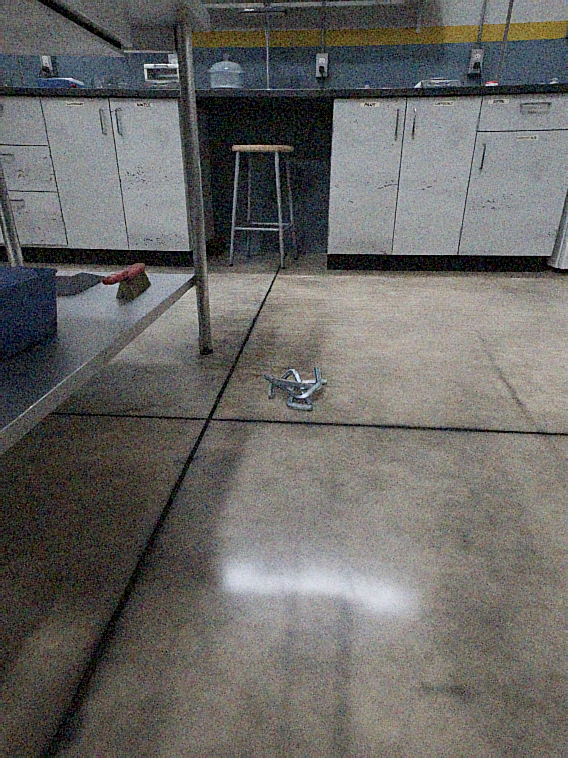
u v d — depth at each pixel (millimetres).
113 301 1184
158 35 1228
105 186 2710
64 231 2828
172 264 2925
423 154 2526
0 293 783
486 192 2575
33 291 865
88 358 832
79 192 2734
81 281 1266
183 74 1250
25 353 852
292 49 2961
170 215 2744
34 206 2785
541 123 2437
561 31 2839
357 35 2910
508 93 2399
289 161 3203
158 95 2491
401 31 2887
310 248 3414
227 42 2973
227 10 2912
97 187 2716
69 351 863
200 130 2972
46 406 700
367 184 2601
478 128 2463
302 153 3178
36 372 774
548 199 2568
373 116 2475
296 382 1219
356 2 2850
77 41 773
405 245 2711
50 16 649
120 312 1095
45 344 895
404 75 2970
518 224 2626
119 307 1134
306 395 1207
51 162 2684
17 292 823
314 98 2504
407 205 2629
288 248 3426
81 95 2523
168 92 2482
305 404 1194
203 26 1219
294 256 3155
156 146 2608
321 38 2909
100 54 857
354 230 2700
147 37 1232
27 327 863
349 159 2560
